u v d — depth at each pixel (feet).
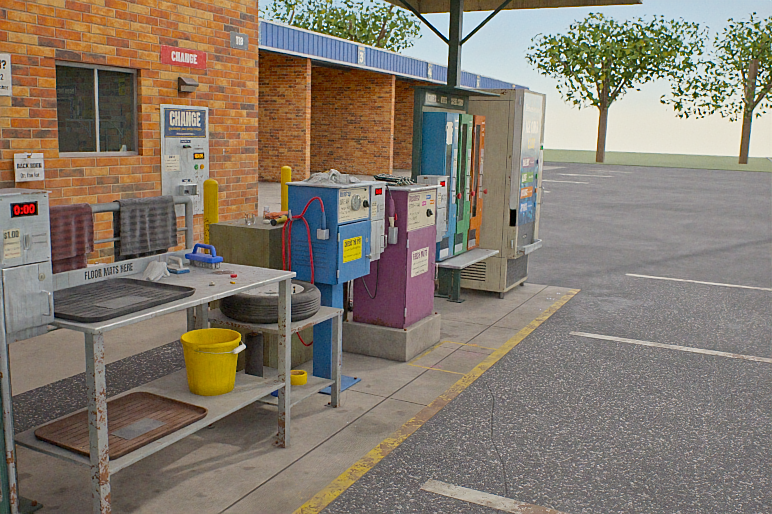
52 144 18.332
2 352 6.804
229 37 24.054
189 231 12.303
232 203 25.096
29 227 6.972
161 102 21.594
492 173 20.433
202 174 23.531
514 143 20.041
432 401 12.720
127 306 8.016
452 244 18.029
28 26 17.358
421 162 17.219
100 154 19.972
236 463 10.131
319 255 12.463
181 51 22.104
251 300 10.966
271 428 11.368
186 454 10.359
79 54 18.780
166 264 10.431
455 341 16.478
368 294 15.198
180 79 22.062
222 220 24.705
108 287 8.931
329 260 12.387
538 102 21.093
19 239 6.885
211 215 18.688
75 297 8.360
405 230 14.615
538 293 21.800
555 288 22.594
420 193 15.053
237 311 11.061
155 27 21.061
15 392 12.559
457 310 19.403
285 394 10.529
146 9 20.676
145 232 11.311
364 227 13.042
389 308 15.021
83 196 19.376
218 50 23.632
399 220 14.644
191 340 10.219
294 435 11.132
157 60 21.271
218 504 8.998
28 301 7.032
